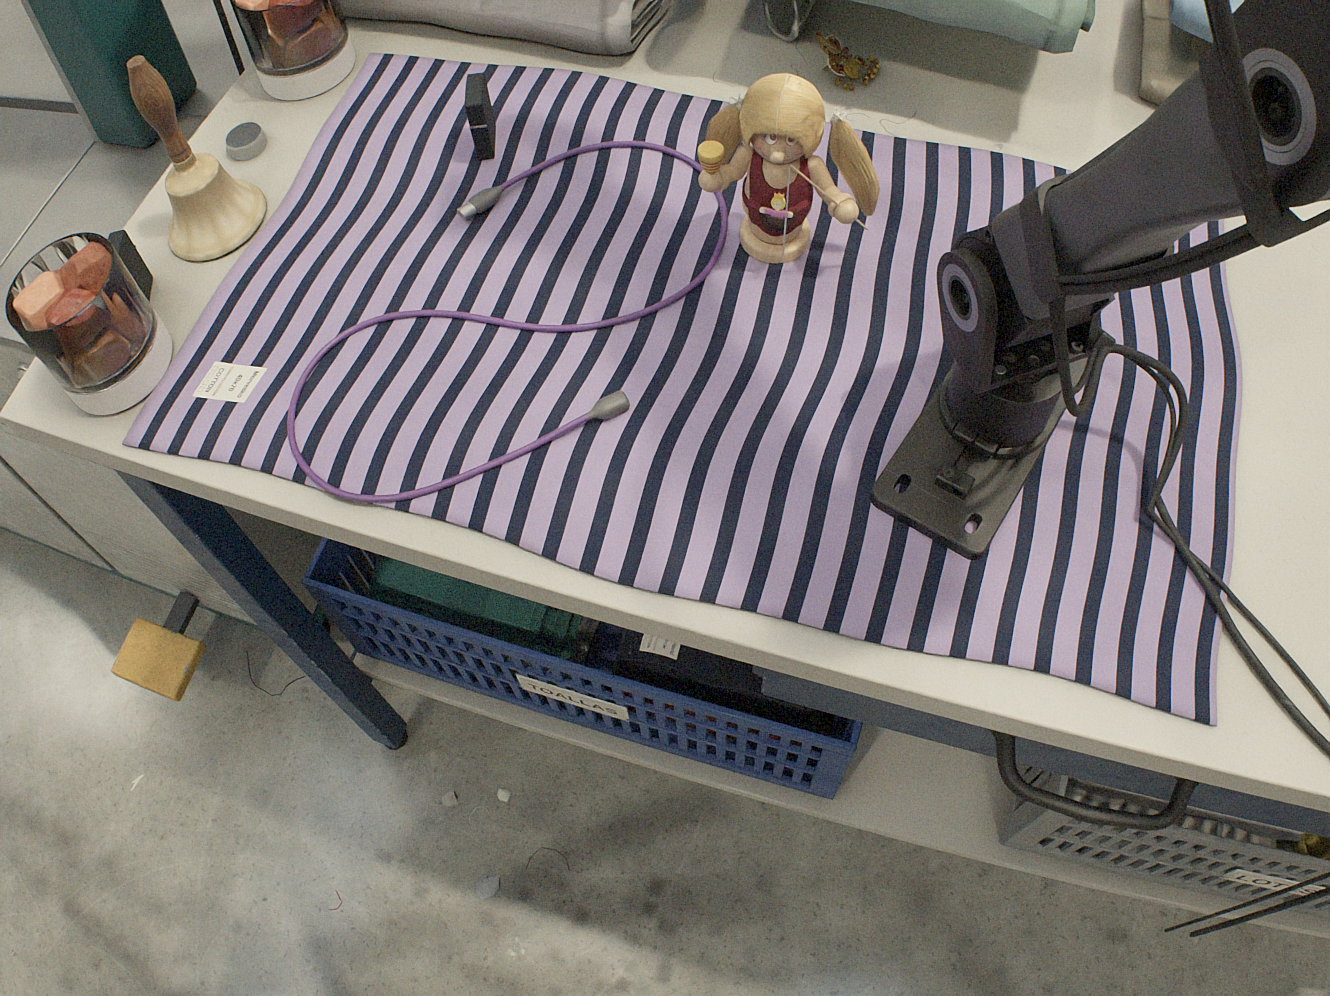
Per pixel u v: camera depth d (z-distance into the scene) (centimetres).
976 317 53.6
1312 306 69.2
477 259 72.0
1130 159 38.4
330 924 135.0
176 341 70.0
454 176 76.1
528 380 66.9
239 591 97.3
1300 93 27.2
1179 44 79.3
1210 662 56.5
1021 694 56.5
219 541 89.9
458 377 67.2
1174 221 37.5
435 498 62.9
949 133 77.5
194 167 69.8
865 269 70.6
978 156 75.7
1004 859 114.7
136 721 149.2
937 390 64.5
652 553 60.7
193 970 131.4
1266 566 59.6
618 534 61.4
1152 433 63.9
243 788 144.3
